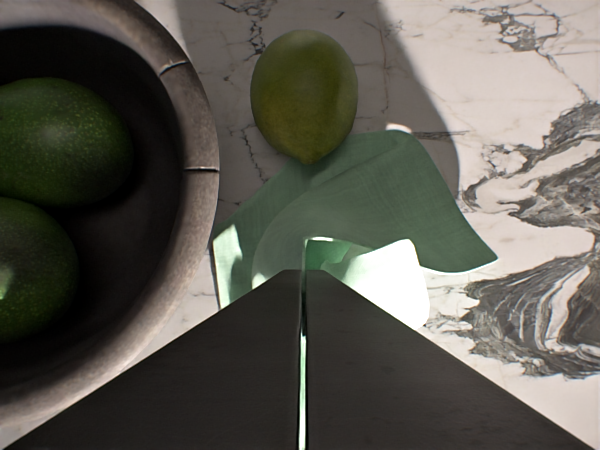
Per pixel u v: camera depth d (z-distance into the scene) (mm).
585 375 238
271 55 224
